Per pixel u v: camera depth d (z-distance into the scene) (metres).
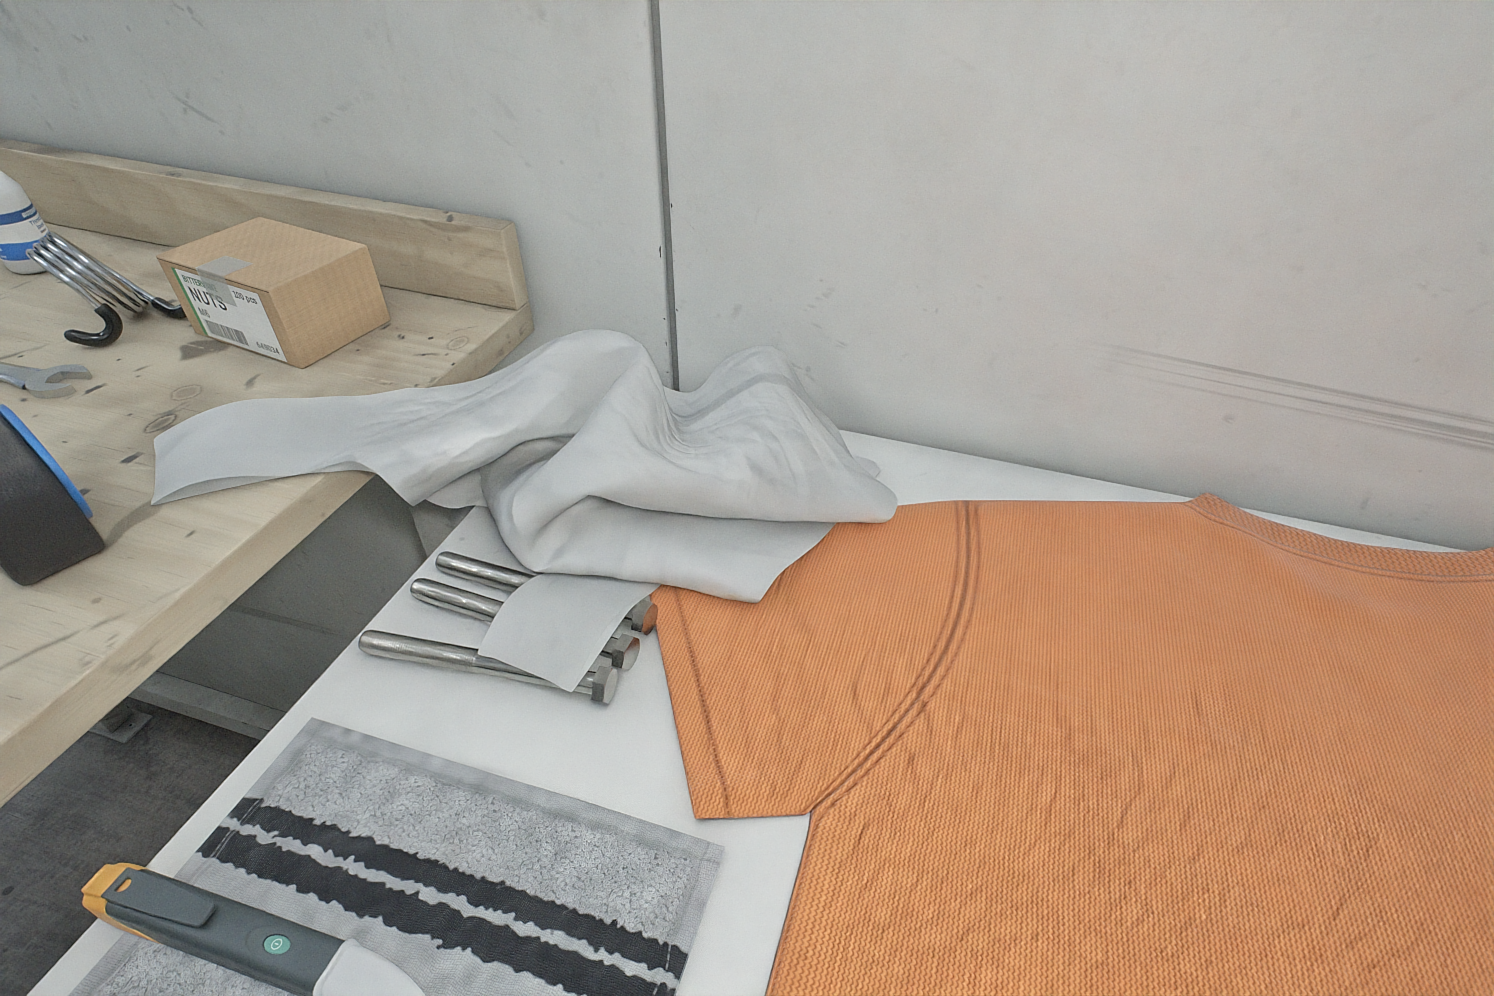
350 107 0.536
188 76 0.562
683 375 0.587
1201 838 0.335
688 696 0.384
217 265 0.491
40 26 0.575
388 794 0.345
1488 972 0.300
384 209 0.553
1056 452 0.529
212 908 0.286
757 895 0.319
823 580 0.445
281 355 0.504
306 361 0.504
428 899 0.312
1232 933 0.307
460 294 0.575
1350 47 0.358
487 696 0.389
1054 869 0.324
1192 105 0.388
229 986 0.290
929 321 0.499
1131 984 0.293
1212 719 0.380
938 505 0.496
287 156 0.577
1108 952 0.301
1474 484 0.459
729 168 0.479
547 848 0.328
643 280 0.547
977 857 0.327
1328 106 0.373
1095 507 0.495
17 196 0.572
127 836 1.146
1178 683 0.395
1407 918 0.313
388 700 0.387
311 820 0.336
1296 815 0.344
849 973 0.294
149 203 0.617
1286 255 0.416
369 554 0.882
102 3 0.547
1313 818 0.343
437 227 0.545
